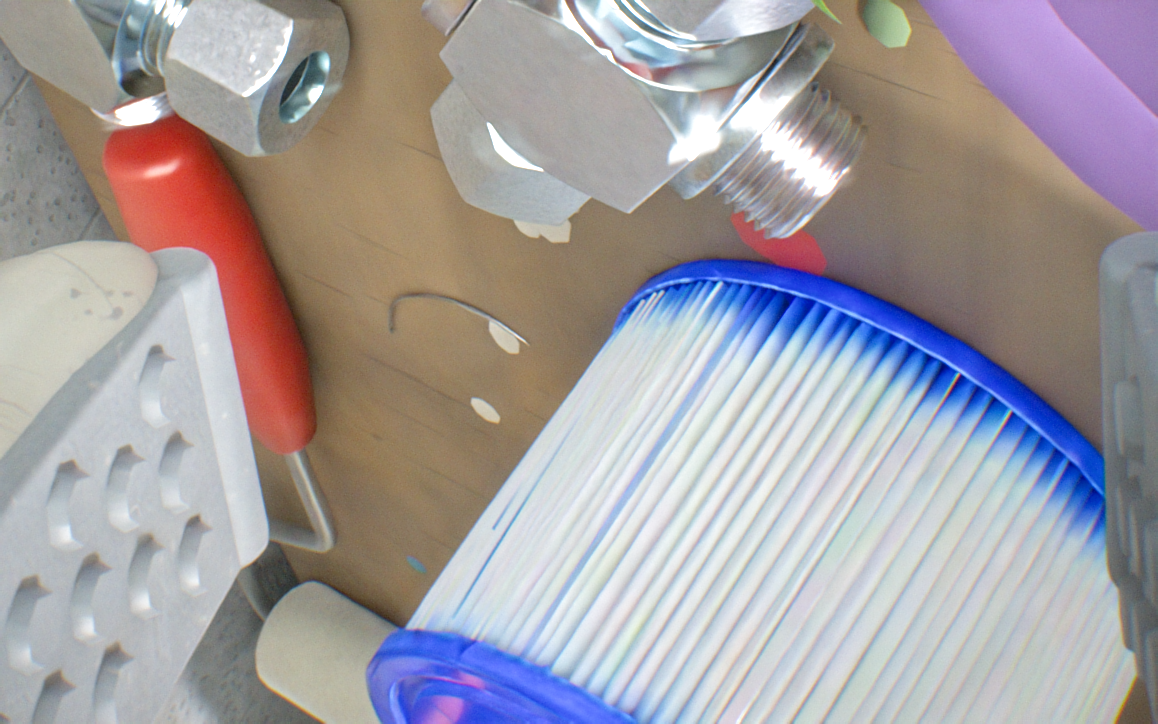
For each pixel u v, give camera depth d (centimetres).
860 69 25.9
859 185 27.7
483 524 30.7
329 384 47.0
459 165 28.2
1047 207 25.5
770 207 24.6
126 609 7.4
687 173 24.6
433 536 50.1
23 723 6.6
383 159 36.6
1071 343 27.3
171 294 7.9
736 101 23.6
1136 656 6.6
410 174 36.3
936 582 27.1
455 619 28.4
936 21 12.0
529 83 24.6
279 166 39.8
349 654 56.1
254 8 31.7
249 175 41.0
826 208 28.6
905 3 24.4
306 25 31.6
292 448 46.2
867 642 26.3
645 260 33.1
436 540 50.2
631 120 23.7
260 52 31.4
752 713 25.7
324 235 40.8
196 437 8.1
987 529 27.7
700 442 28.5
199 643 59.5
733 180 24.6
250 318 42.1
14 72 45.8
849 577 26.7
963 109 25.1
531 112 25.1
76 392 7.2
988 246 26.9
